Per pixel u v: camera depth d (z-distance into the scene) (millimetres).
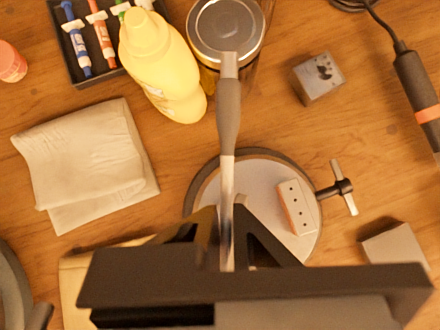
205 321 81
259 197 276
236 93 108
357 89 386
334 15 399
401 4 398
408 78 349
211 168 350
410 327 350
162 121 388
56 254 372
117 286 76
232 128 108
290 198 254
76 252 372
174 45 254
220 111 108
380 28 395
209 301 72
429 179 369
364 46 392
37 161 376
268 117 385
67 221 372
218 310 71
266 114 385
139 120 390
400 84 385
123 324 83
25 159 388
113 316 80
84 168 377
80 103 395
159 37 237
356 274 72
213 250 107
